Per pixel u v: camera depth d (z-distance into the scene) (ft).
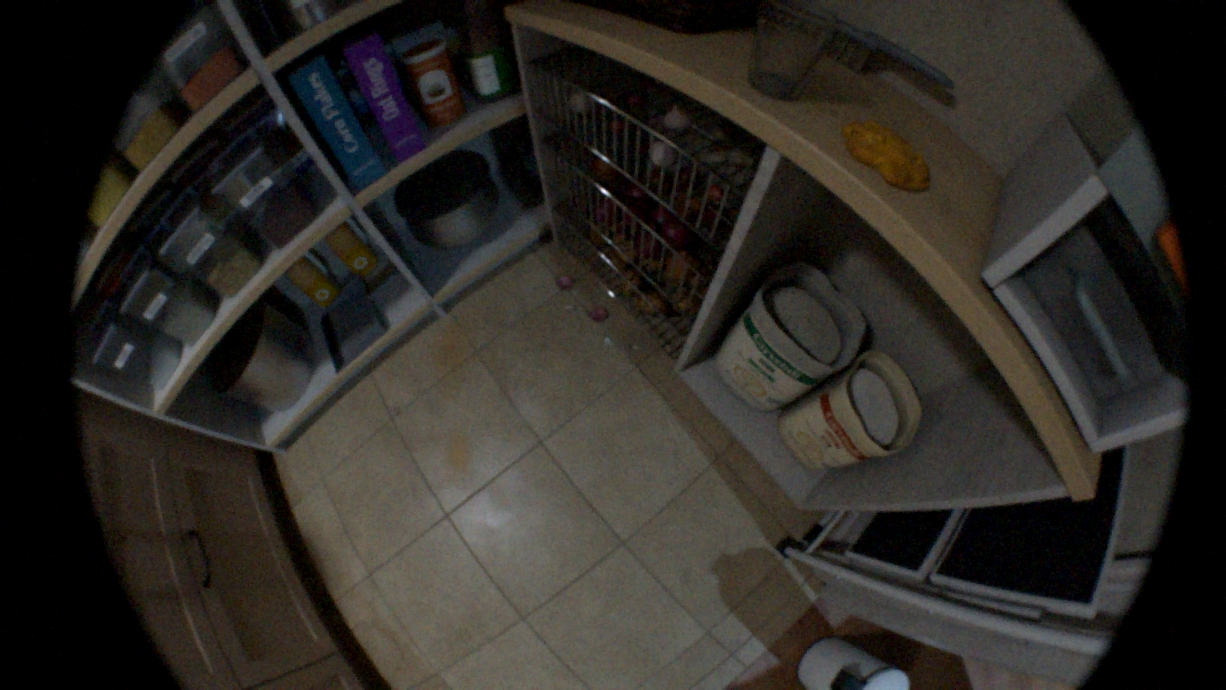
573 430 3.010
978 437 1.286
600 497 2.808
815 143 0.875
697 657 2.296
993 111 0.865
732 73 1.024
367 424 2.921
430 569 2.478
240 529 1.694
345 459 2.776
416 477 2.776
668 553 2.648
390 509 2.644
